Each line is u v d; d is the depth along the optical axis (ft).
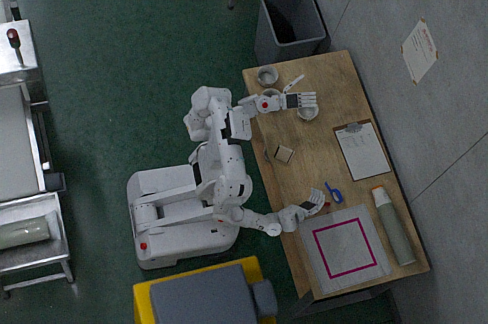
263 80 12.830
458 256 11.067
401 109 11.902
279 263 14.350
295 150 12.400
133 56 15.807
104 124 15.156
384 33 11.921
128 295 13.880
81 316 13.664
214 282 6.785
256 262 7.396
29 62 11.406
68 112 15.192
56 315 13.634
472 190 10.257
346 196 12.162
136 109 15.343
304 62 13.057
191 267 14.179
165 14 16.267
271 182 13.914
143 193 13.292
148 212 13.237
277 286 14.176
